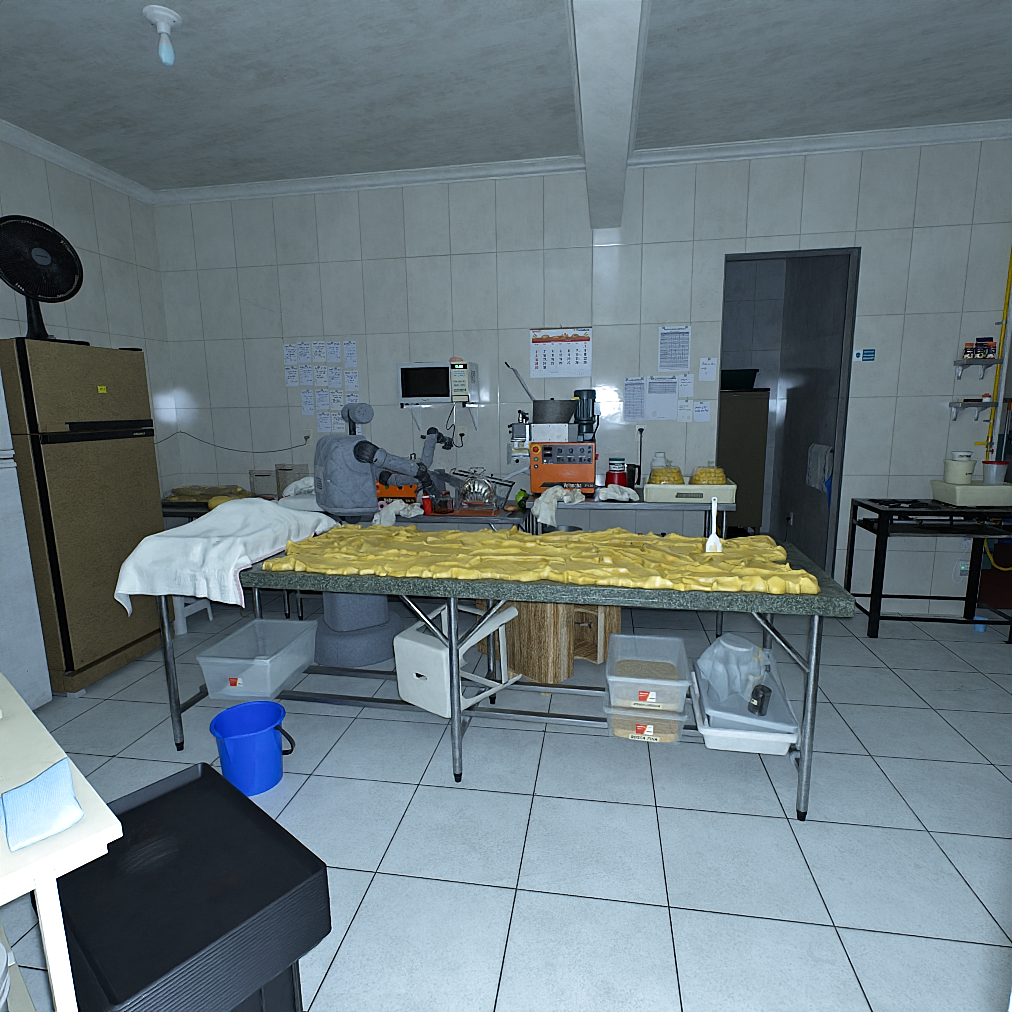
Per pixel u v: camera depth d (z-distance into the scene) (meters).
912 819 2.098
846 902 1.757
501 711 2.466
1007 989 1.491
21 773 1.101
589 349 4.156
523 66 2.862
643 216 3.954
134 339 4.332
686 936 1.654
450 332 4.295
